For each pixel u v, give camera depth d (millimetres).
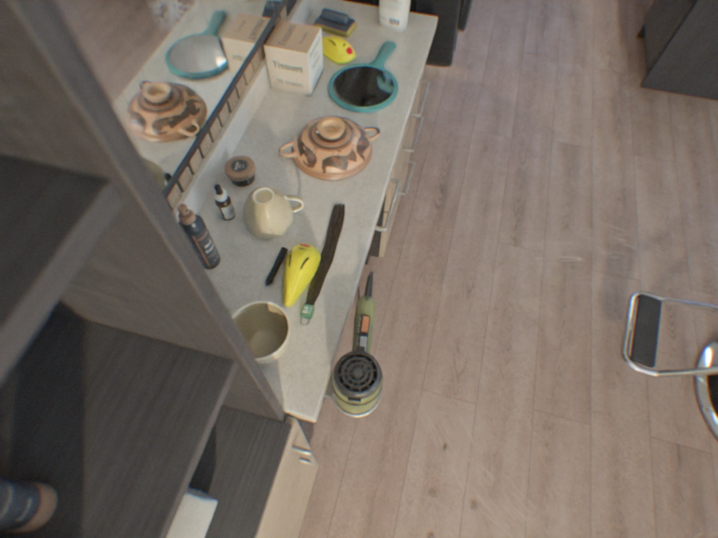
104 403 474
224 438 761
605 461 1502
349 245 961
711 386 1606
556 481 1469
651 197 2078
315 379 814
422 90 2424
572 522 1411
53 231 223
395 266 1867
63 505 427
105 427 462
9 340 201
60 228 224
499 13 2797
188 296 364
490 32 2697
